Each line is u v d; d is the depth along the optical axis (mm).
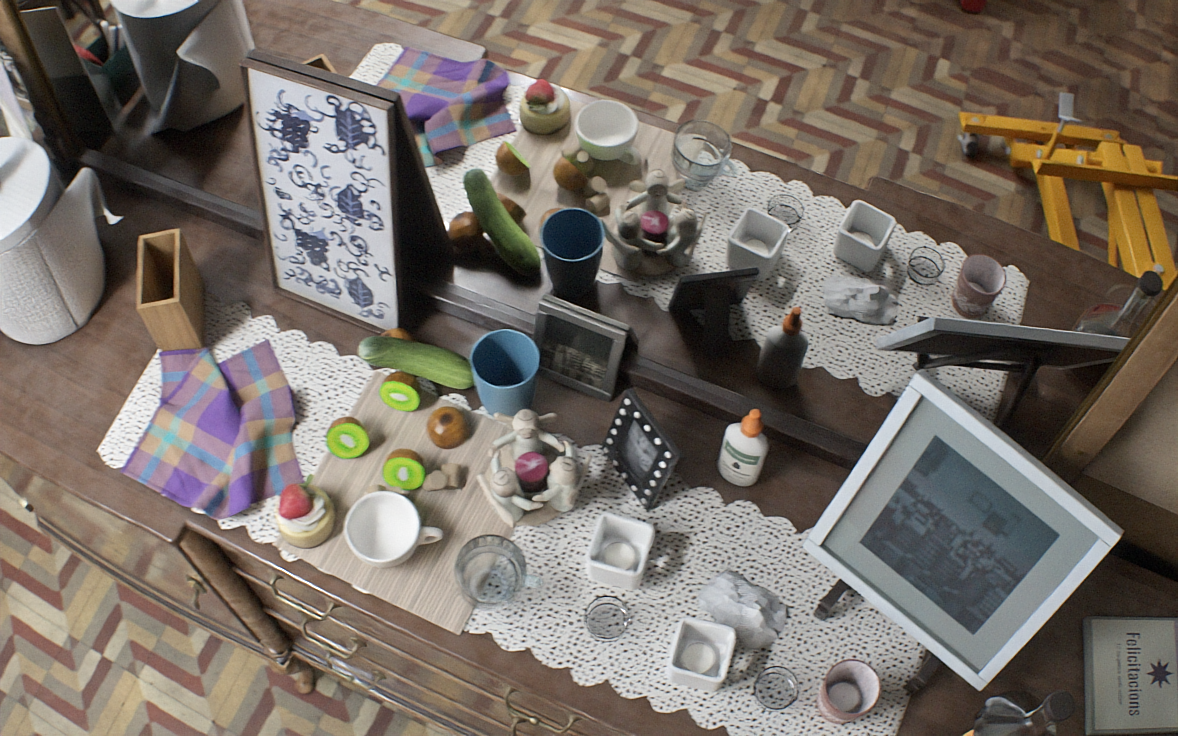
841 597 1423
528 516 1459
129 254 1657
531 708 1573
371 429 1522
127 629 2324
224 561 1649
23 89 1766
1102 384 1134
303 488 1415
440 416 1495
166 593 2011
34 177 1409
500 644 1393
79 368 1564
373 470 1495
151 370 1562
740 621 1392
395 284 1492
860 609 1417
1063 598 1195
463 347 1586
